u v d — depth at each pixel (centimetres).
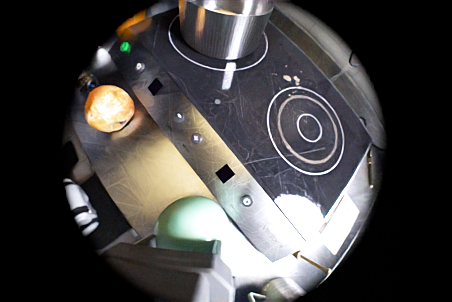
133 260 9.4
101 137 27.7
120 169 27.1
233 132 24.9
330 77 42.0
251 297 21.7
